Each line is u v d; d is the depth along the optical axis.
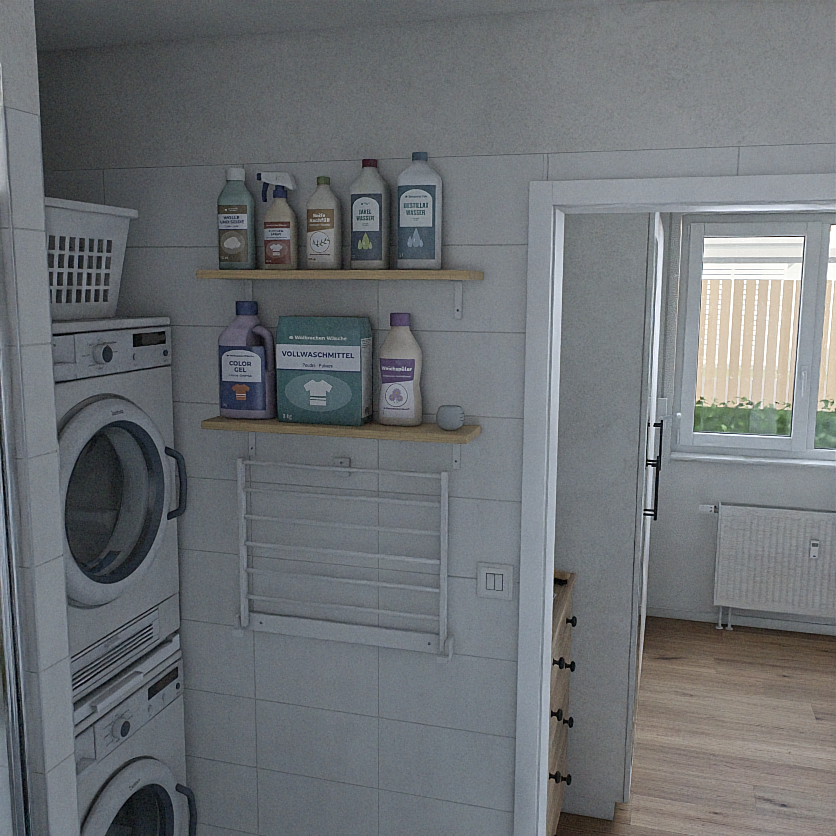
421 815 2.265
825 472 4.534
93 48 2.217
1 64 1.443
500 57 1.940
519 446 2.053
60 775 1.673
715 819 3.028
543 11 1.901
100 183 2.267
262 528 2.277
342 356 2.027
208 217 2.194
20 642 1.576
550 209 1.945
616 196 1.901
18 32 1.476
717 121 1.835
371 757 2.282
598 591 2.918
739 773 3.315
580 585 2.933
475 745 2.194
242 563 2.260
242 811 2.421
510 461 2.065
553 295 1.998
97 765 2.029
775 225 4.498
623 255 2.743
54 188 2.307
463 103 1.977
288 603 2.287
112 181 2.256
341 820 2.335
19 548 1.562
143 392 2.135
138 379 2.113
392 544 2.180
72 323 1.870
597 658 2.952
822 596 4.511
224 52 2.120
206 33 2.091
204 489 2.309
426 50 1.983
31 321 1.539
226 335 2.121
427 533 2.111
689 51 1.831
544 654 2.145
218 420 2.118
